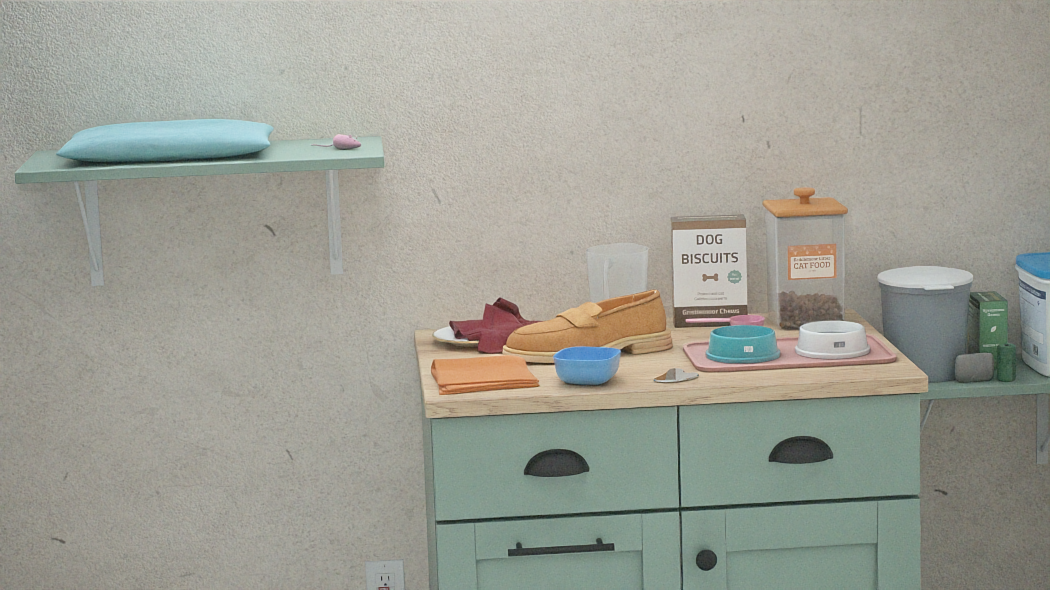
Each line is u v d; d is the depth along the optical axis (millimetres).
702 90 4123
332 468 4199
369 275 4138
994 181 4196
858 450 3706
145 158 3827
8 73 4021
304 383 4166
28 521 4173
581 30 4086
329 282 4135
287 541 4218
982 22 4140
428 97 4087
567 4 4075
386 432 4195
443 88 4086
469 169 4116
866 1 4116
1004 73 4160
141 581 4211
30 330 4109
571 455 3663
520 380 3691
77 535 4185
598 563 3716
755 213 4172
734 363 3793
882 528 3734
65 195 4069
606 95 4111
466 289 4157
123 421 4153
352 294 4142
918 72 4147
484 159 4115
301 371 4161
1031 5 4141
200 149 3822
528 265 4157
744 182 4160
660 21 4094
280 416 4174
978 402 4272
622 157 4134
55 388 4132
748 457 3694
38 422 4141
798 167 4163
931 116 4164
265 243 4113
